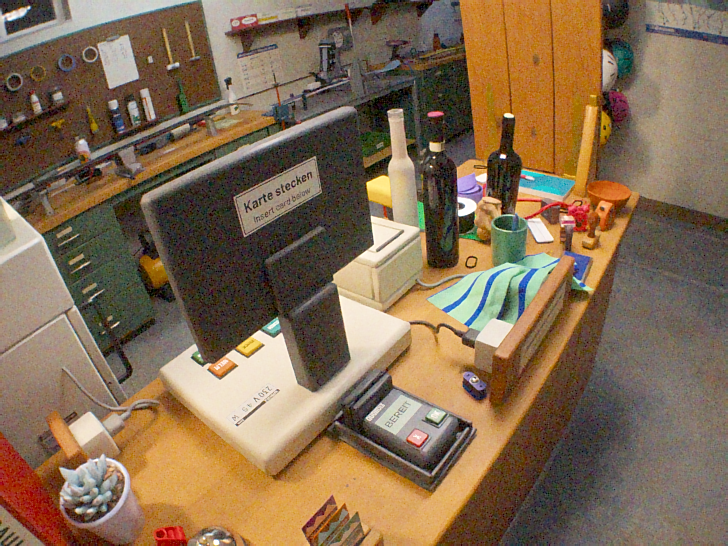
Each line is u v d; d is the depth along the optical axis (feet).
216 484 1.991
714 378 5.551
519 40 3.803
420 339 2.678
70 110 7.450
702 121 7.896
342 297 2.816
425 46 14.692
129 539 1.716
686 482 4.396
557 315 2.584
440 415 1.987
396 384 2.409
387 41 13.188
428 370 2.463
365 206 2.217
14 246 1.961
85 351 2.360
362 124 14.231
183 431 2.283
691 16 6.932
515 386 2.255
